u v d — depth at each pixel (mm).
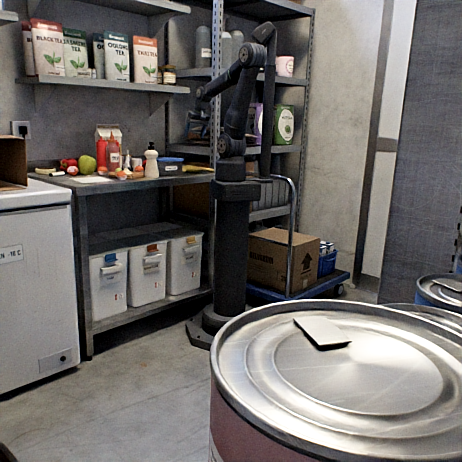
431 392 144
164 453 1605
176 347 2338
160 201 2917
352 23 2965
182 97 2933
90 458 1570
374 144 2950
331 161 3244
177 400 1905
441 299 300
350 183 3171
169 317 2681
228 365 156
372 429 126
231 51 2586
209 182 2672
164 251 2459
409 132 559
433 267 567
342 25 3014
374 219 3048
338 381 148
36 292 1853
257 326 185
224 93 3191
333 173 3250
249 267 2825
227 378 148
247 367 153
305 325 183
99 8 2414
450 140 528
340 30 3030
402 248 590
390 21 2748
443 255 556
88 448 1616
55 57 2085
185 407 1861
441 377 151
